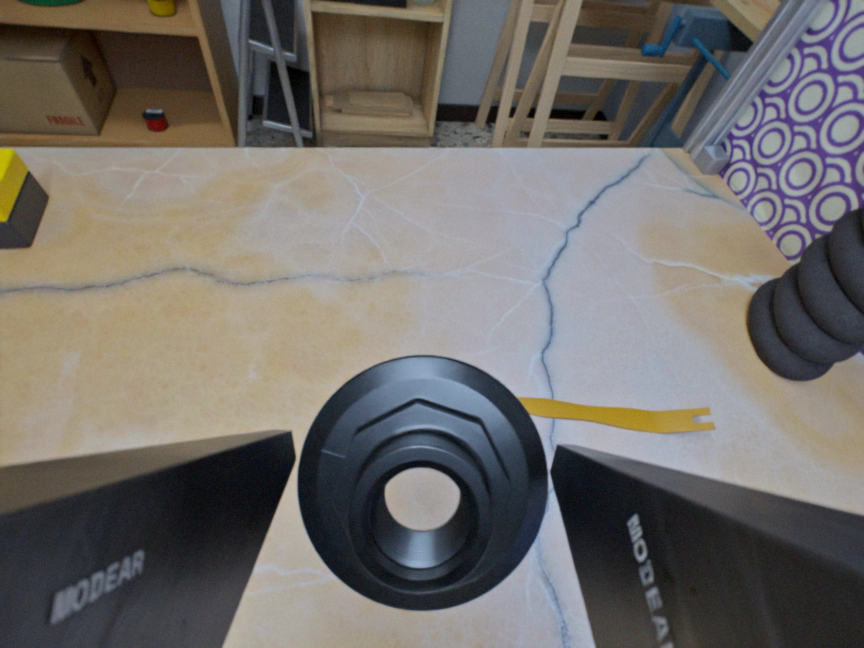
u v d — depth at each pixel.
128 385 0.342
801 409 0.423
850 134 0.466
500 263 0.470
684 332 0.455
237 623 0.272
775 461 0.388
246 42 1.128
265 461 0.098
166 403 0.339
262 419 0.343
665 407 0.402
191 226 0.436
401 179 0.520
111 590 0.051
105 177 0.455
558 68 1.268
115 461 0.063
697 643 0.054
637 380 0.414
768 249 0.549
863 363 0.468
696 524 0.056
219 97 1.386
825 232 0.498
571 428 0.377
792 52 0.515
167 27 1.211
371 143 1.751
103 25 1.183
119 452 0.070
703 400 0.412
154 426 0.328
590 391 0.400
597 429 0.380
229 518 0.081
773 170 0.549
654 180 0.594
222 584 0.080
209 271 0.410
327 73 1.671
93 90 1.424
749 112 0.572
